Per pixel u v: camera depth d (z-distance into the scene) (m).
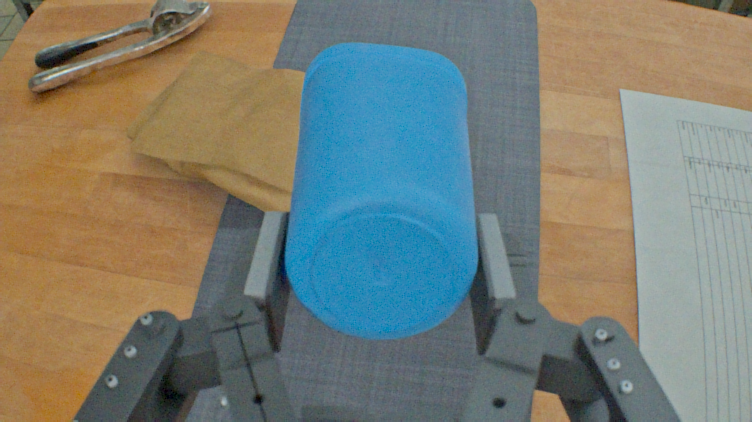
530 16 0.498
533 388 0.110
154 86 0.478
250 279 0.144
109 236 0.403
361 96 0.176
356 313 0.153
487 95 0.451
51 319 0.370
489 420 0.104
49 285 0.384
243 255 0.158
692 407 0.319
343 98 0.176
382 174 0.140
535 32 0.487
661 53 0.475
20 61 0.514
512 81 0.458
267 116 0.414
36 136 0.458
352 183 0.138
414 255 0.143
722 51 0.477
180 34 0.484
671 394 0.325
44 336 0.363
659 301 0.357
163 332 0.128
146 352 0.122
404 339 0.354
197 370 0.133
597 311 0.358
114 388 0.114
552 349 0.130
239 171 0.393
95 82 0.487
